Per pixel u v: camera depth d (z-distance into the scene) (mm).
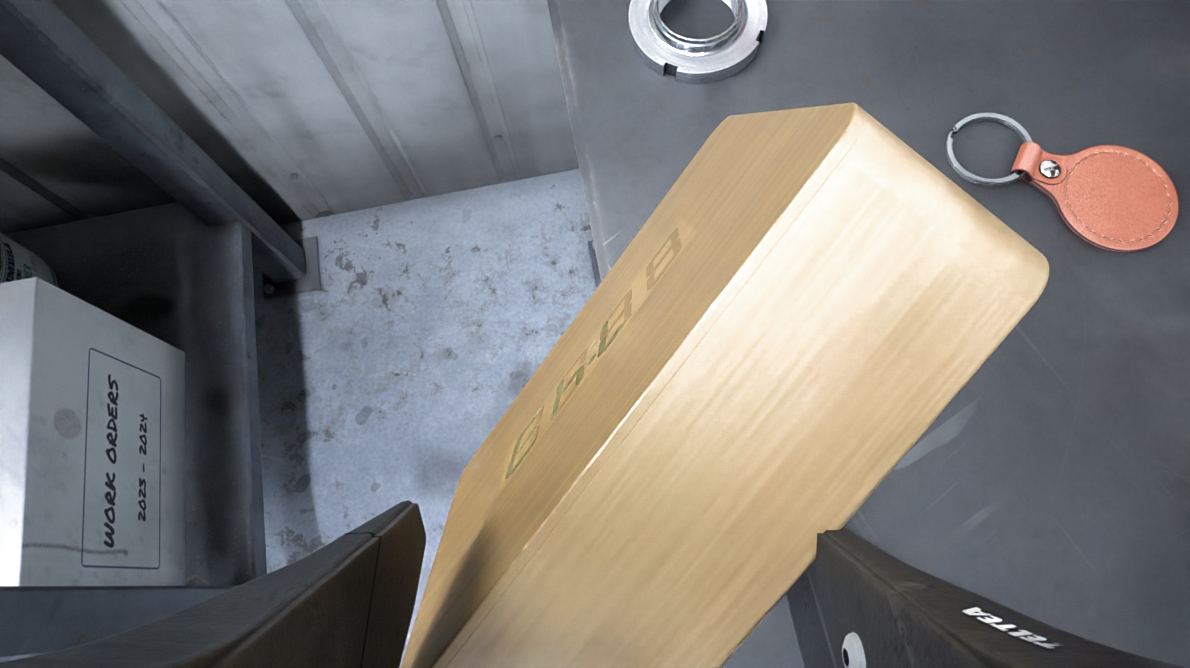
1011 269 113
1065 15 332
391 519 129
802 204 110
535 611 123
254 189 1183
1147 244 296
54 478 731
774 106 328
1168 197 302
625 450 118
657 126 328
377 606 119
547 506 123
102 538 783
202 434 967
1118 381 285
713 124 327
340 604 104
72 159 1040
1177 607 262
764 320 114
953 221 111
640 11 337
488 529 150
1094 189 304
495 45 974
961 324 114
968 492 277
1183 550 267
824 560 118
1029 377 287
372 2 872
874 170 109
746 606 124
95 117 811
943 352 115
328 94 1007
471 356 1205
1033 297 114
